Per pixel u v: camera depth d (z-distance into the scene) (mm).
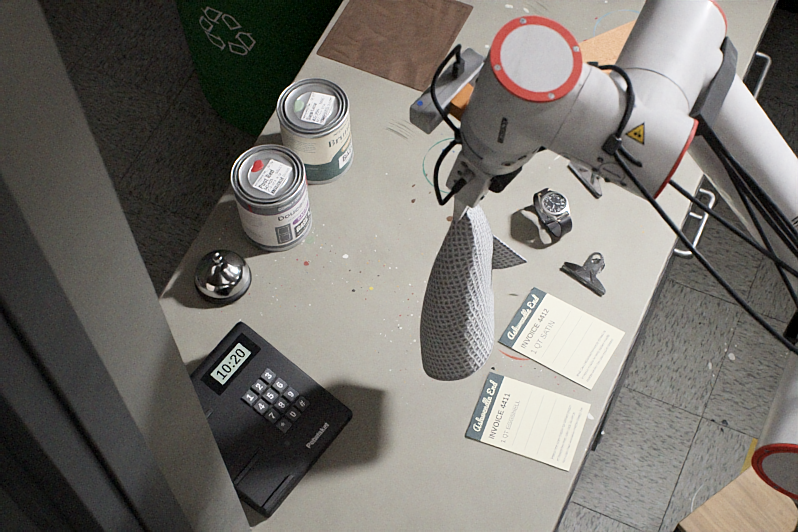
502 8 1963
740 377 2660
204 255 1733
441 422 1637
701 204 1034
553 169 1817
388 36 1945
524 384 1655
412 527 1572
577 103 987
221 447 1581
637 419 2625
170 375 1068
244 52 2694
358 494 1596
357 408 1652
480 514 1576
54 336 815
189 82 3098
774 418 1186
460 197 1200
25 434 858
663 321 2730
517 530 1564
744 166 1095
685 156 1817
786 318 2721
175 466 1169
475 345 1487
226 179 2956
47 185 757
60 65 720
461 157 1134
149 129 3035
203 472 1254
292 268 1757
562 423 1627
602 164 1007
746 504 1740
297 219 1723
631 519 2524
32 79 698
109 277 885
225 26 2633
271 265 1761
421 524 1573
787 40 3080
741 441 2592
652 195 1012
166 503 1149
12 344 779
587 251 1749
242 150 2994
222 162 2980
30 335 784
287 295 1737
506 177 1161
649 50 1019
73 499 983
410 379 1668
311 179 1812
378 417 1645
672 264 2642
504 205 1791
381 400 1656
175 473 1176
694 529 1727
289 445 1599
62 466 918
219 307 1733
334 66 1923
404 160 1835
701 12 1038
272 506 1573
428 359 1538
